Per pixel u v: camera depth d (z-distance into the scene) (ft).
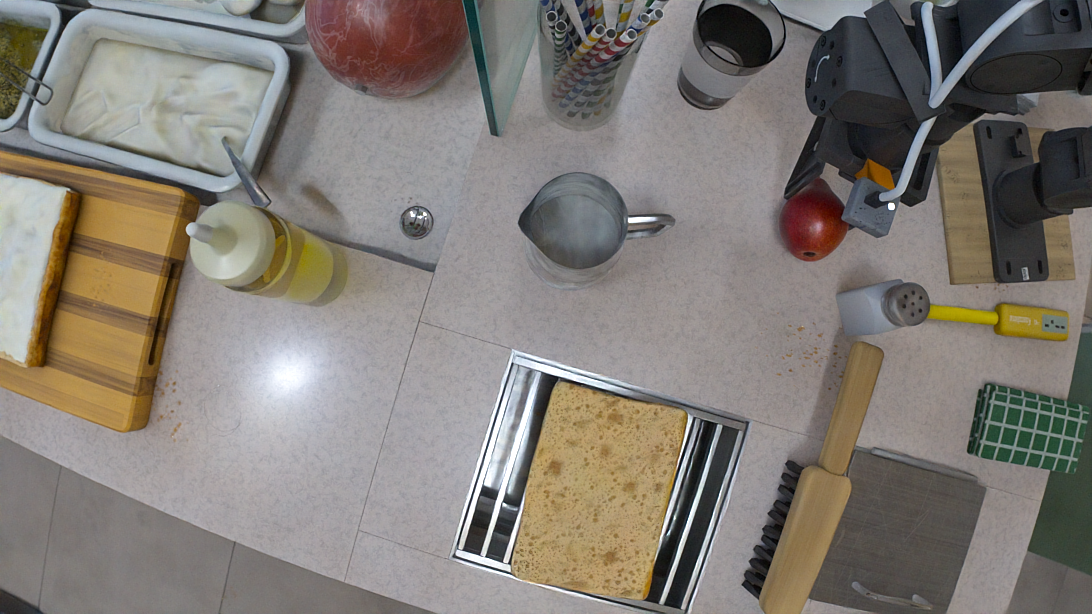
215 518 1.843
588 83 1.618
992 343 1.872
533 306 1.877
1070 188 1.428
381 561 1.839
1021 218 1.763
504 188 1.895
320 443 1.856
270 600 4.719
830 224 1.662
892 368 1.868
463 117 2.066
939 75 1.015
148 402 1.832
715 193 1.894
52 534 4.735
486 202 1.892
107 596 4.710
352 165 2.058
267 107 1.852
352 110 2.068
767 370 1.868
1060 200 1.517
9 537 4.732
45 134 1.855
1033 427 1.784
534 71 1.913
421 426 1.859
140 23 1.871
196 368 1.867
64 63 1.892
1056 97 1.918
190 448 1.854
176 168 1.849
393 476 1.852
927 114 1.053
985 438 1.806
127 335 1.757
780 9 1.853
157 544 4.737
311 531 1.843
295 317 1.875
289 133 2.064
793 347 1.871
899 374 1.867
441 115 2.066
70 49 1.895
